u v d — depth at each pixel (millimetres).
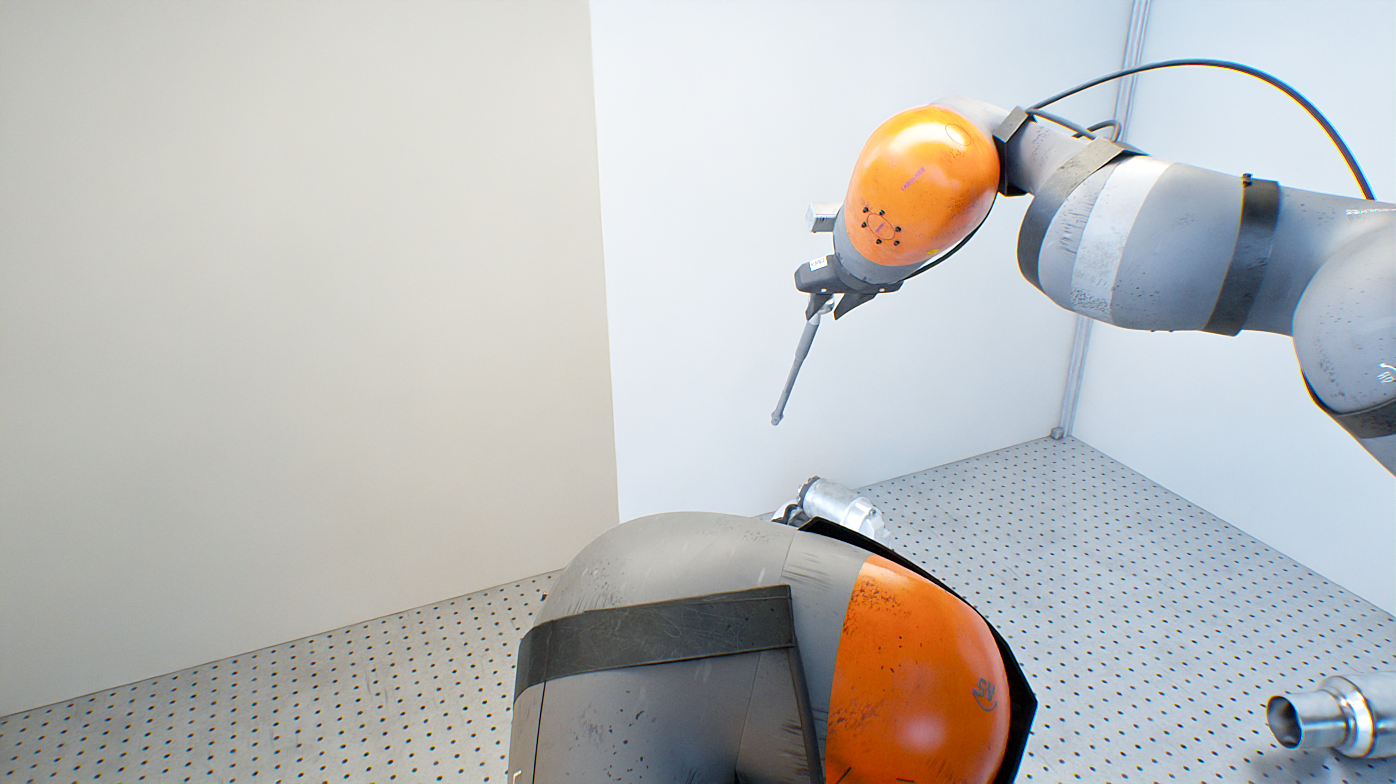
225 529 1147
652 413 1363
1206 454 1513
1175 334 1525
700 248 1286
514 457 1290
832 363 1477
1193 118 1415
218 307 1040
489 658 1218
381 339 1139
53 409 1005
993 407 1690
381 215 1080
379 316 1126
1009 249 1548
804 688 346
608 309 1261
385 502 1230
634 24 1120
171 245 993
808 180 1319
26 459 1013
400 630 1271
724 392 1405
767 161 1278
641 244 1244
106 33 892
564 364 1266
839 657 356
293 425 1133
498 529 1326
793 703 351
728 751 357
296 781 1027
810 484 1329
